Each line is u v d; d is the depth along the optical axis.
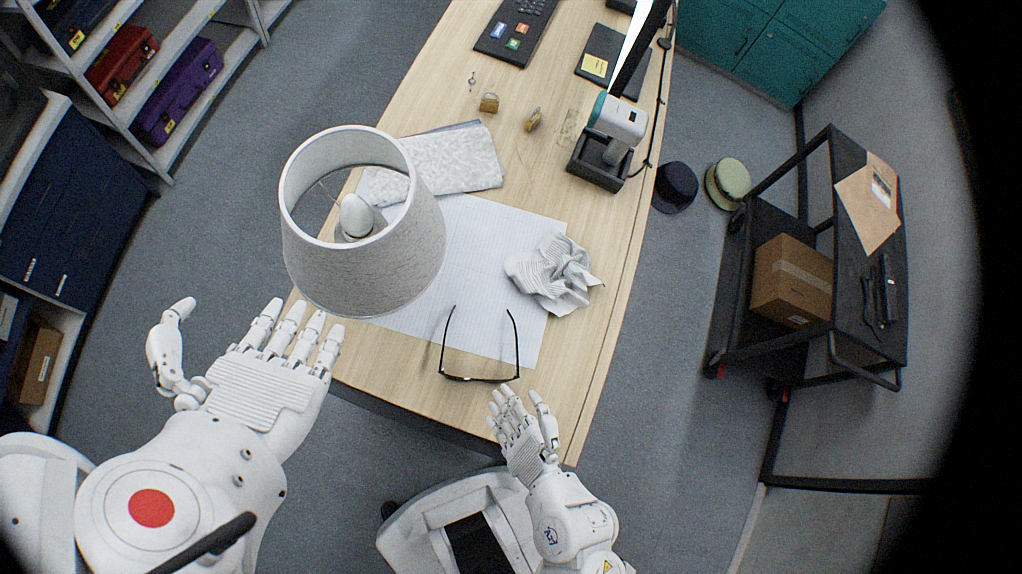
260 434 0.241
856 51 1.644
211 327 1.718
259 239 1.846
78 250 1.430
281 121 2.029
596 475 1.627
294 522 1.506
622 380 1.750
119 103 1.465
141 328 1.689
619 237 0.932
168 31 1.590
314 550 1.476
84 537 0.110
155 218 1.847
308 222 1.881
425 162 0.943
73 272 1.429
